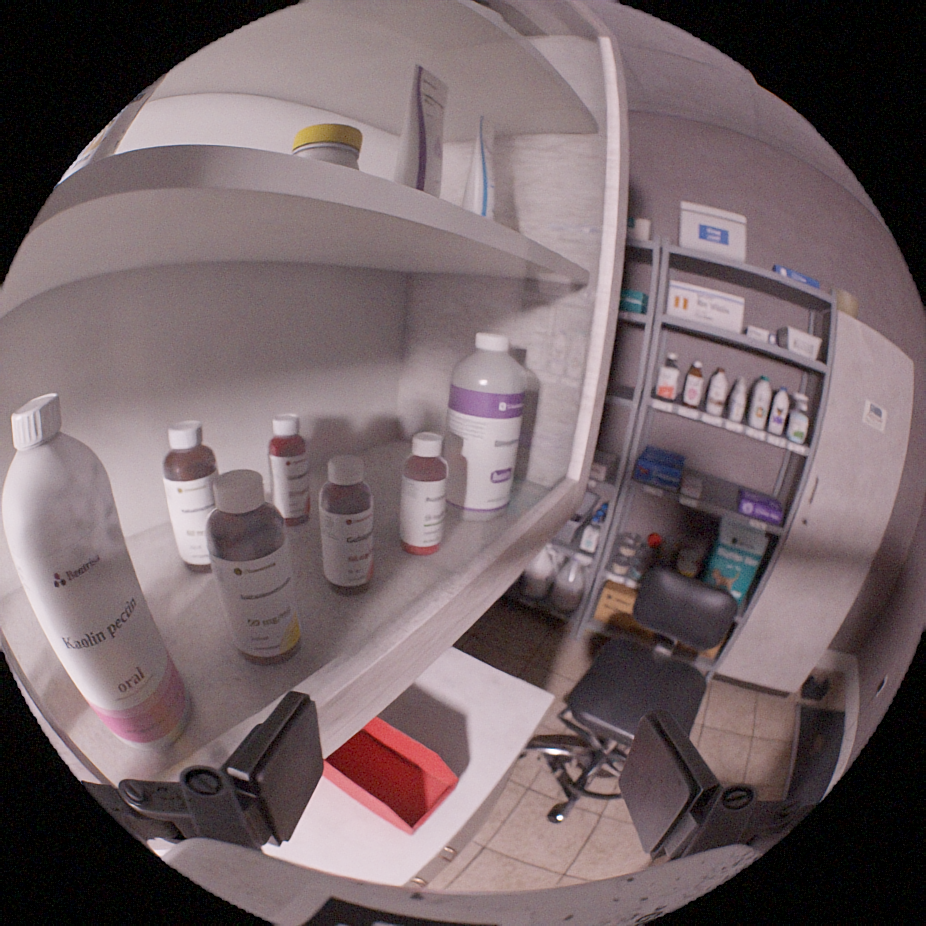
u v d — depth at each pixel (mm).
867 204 555
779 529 1289
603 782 1180
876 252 795
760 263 1362
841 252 1023
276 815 60
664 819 59
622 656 1159
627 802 81
